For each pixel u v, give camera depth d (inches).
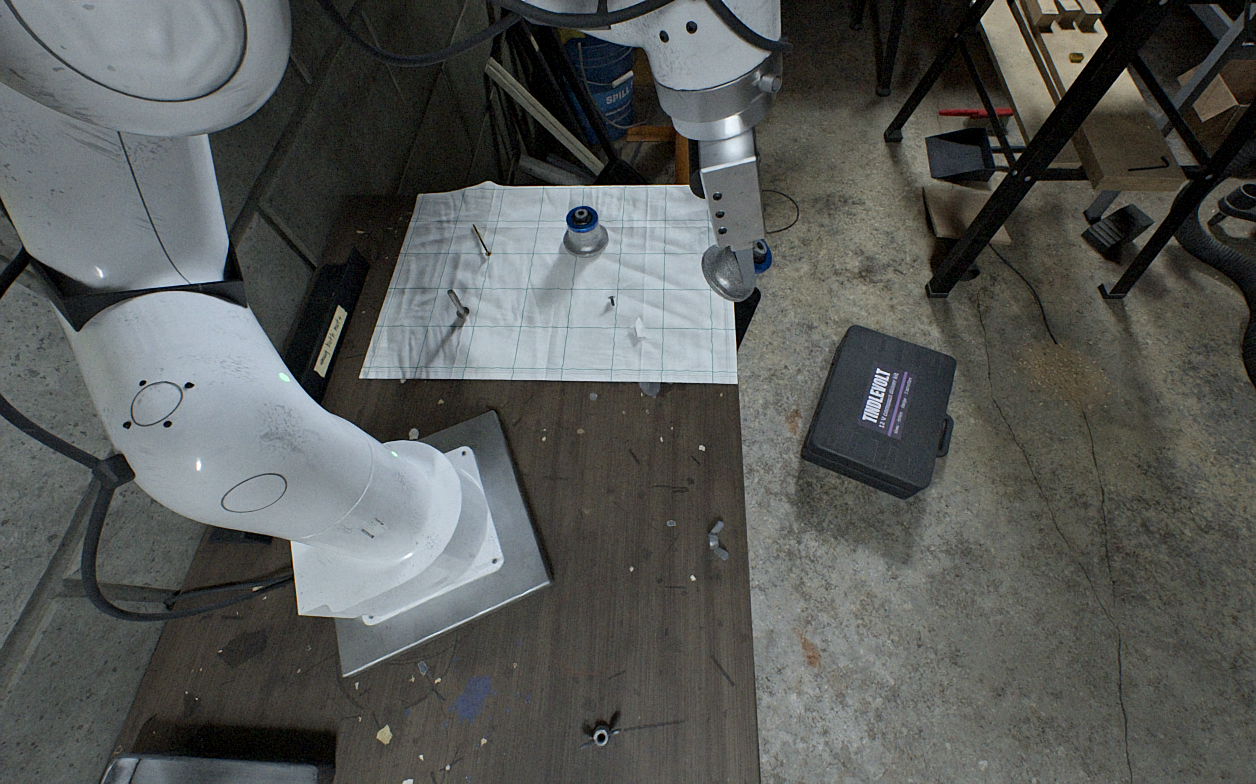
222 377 9.28
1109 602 45.22
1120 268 61.64
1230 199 60.07
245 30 5.23
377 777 15.89
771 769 40.83
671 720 16.23
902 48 83.67
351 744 16.32
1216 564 46.24
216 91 5.41
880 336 53.59
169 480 8.59
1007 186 49.64
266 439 9.32
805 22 88.30
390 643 16.96
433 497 15.91
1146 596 45.30
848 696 42.86
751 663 16.86
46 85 4.67
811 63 82.91
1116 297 59.32
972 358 56.95
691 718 16.23
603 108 70.85
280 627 18.01
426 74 37.39
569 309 23.73
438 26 39.17
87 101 4.89
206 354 9.47
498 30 10.82
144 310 9.71
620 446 20.56
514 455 20.59
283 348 23.50
